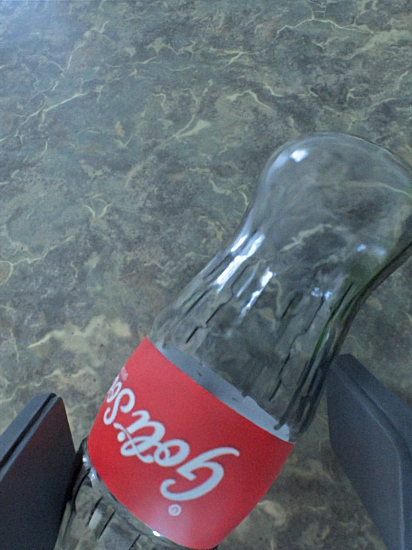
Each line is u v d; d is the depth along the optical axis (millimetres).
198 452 75
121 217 152
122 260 146
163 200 152
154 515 75
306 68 164
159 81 172
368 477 79
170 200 152
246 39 173
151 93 170
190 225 147
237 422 77
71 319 141
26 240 154
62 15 194
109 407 88
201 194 151
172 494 75
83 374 134
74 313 141
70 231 153
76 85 177
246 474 78
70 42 187
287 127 155
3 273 151
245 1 181
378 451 72
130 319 138
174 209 150
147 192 154
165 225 148
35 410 90
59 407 98
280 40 170
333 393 95
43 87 180
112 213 153
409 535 67
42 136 170
